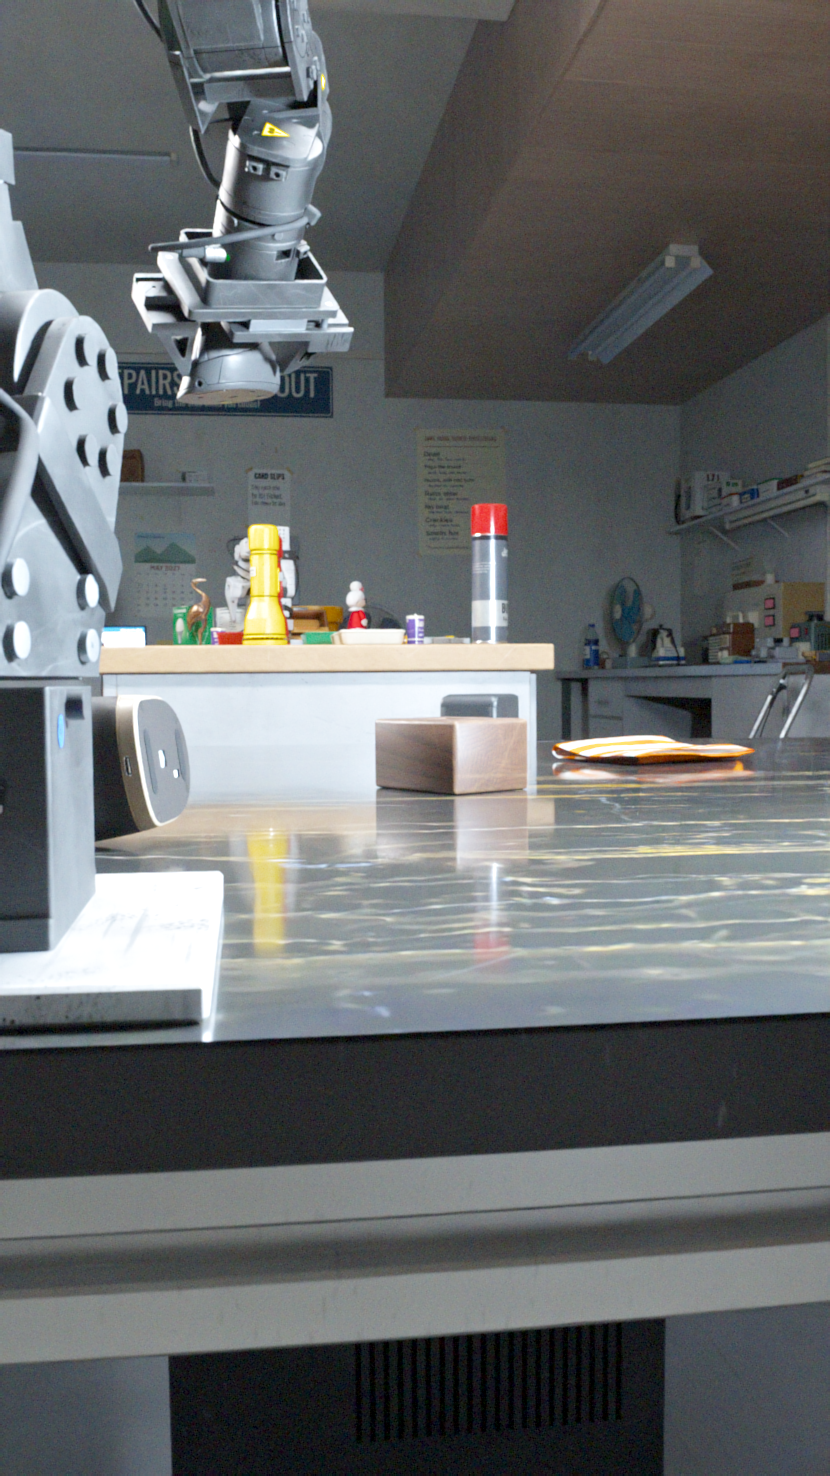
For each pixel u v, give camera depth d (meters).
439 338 5.159
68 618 0.350
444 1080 0.271
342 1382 0.860
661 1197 0.289
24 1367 1.056
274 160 0.723
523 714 1.745
